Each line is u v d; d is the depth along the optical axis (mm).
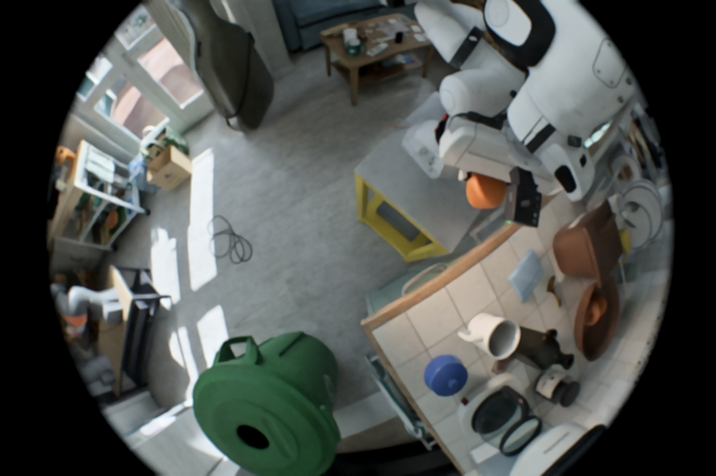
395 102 1559
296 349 969
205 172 1475
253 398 557
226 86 987
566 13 63
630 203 315
